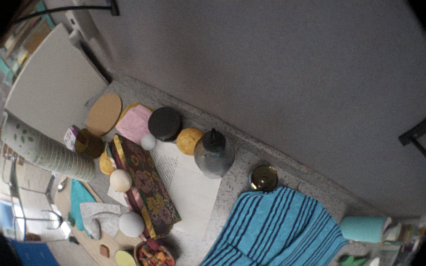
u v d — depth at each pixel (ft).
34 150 0.429
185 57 0.703
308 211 1.006
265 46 0.434
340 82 0.357
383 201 0.605
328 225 0.930
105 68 1.573
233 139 1.174
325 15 0.220
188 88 0.981
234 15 0.380
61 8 0.202
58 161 0.674
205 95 0.949
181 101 1.185
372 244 0.693
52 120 0.998
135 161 0.898
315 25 0.266
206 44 0.560
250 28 0.399
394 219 0.588
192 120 1.303
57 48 0.690
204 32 0.504
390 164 0.375
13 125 0.229
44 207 2.843
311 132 0.670
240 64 0.572
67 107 1.174
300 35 0.324
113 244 0.882
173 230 0.993
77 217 0.896
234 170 1.176
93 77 1.383
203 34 0.515
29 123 0.648
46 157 0.543
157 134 1.111
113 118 1.329
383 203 0.621
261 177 1.044
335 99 0.425
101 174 1.142
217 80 0.749
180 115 1.360
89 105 1.516
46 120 0.904
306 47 0.346
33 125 0.716
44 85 0.732
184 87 0.996
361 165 0.573
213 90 0.851
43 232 2.244
